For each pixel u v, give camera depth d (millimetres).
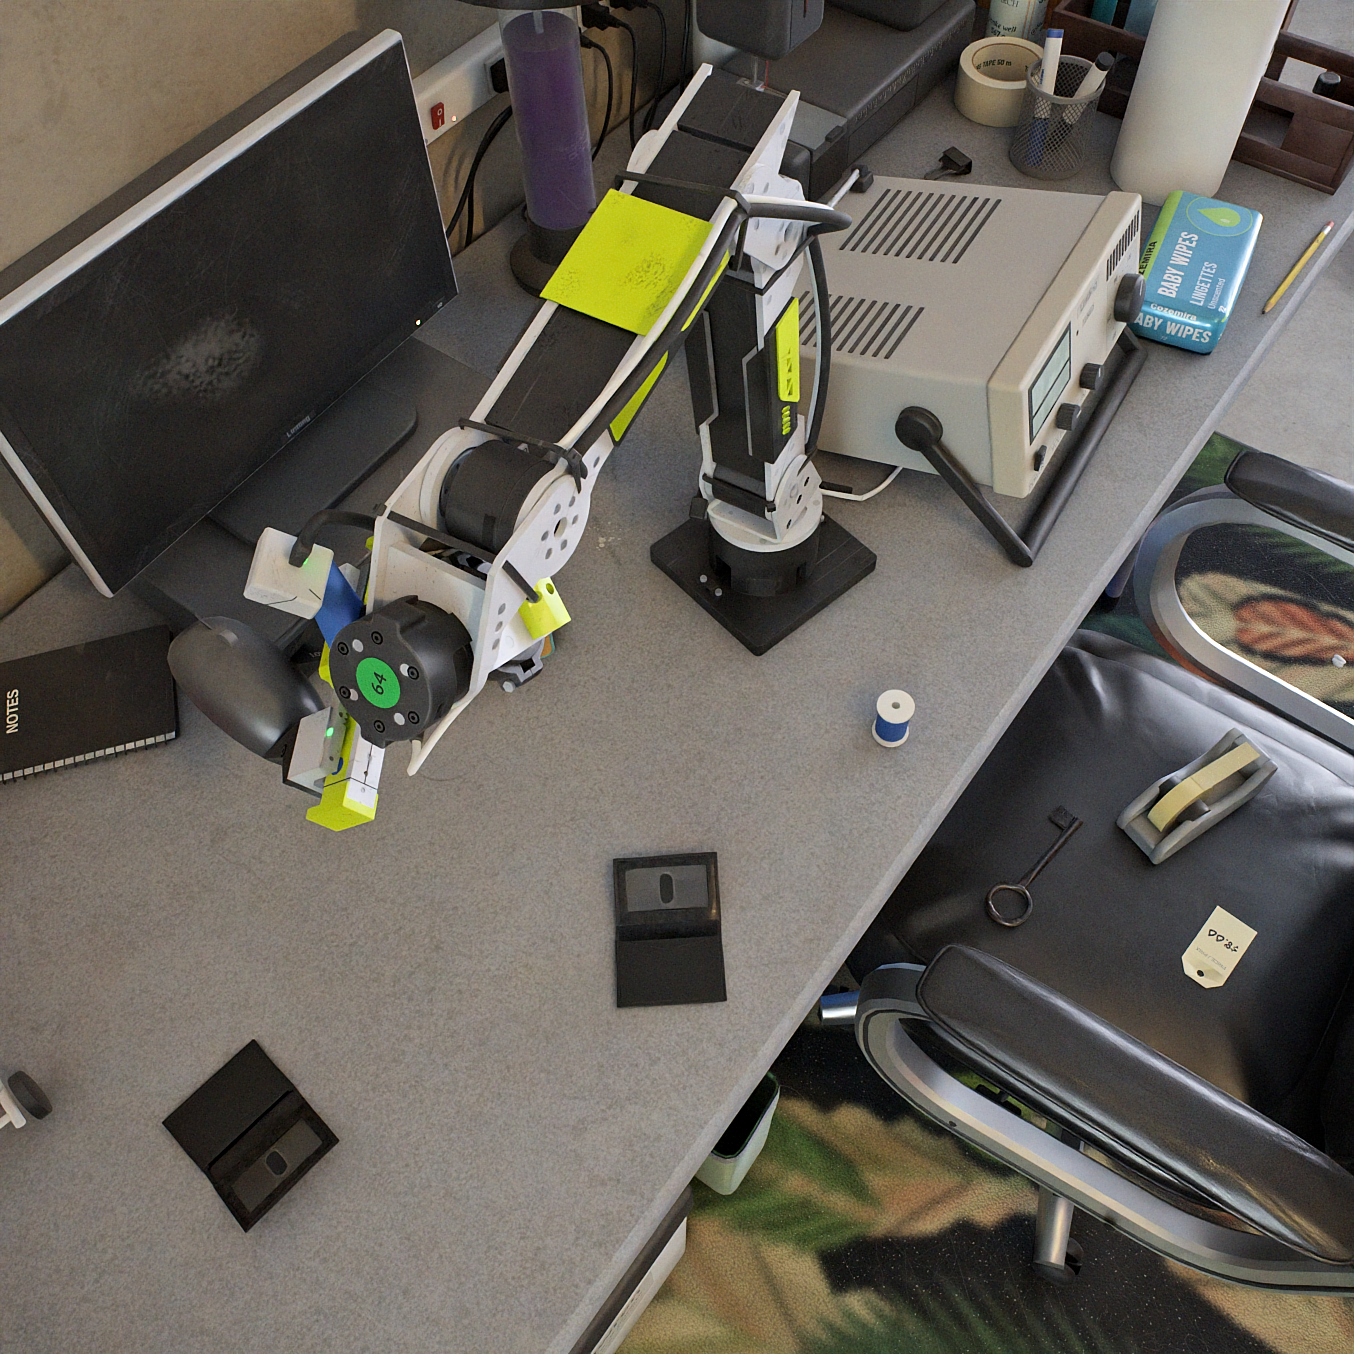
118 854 953
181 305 880
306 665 1019
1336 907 1207
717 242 625
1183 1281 1436
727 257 658
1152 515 1128
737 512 1006
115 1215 811
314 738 683
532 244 1265
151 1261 796
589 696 1020
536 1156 825
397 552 607
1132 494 1121
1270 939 1180
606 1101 843
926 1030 1194
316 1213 809
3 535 1079
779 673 1027
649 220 647
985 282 1045
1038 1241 1394
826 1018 1535
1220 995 1151
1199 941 1176
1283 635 1920
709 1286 1448
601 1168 820
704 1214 1491
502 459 605
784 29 1183
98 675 1029
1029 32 1476
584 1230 799
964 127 1425
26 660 1039
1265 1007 1148
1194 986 1155
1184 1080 890
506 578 587
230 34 1014
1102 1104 884
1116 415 1174
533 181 1199
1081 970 1170
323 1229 804
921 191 1156
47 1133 841
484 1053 863
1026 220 1088
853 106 1323
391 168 988
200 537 1039
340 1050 867
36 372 807
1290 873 1215
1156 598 1391
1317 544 1201
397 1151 829
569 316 638
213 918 923
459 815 964
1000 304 1021
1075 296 1001
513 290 1293
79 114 944
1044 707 1327
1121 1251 1456
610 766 984
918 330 1025
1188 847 1231
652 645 1046
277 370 990
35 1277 792
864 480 1138
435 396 1121
